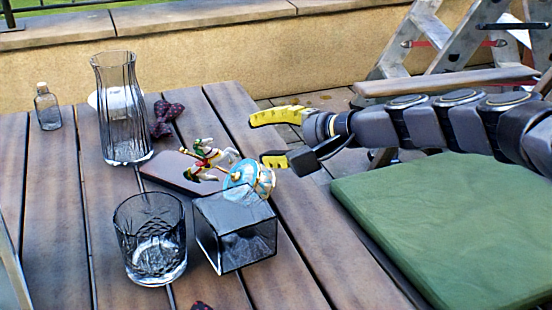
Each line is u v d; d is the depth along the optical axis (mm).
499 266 926
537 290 879
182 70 2201
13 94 2029
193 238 688
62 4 2013
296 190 776
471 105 424
